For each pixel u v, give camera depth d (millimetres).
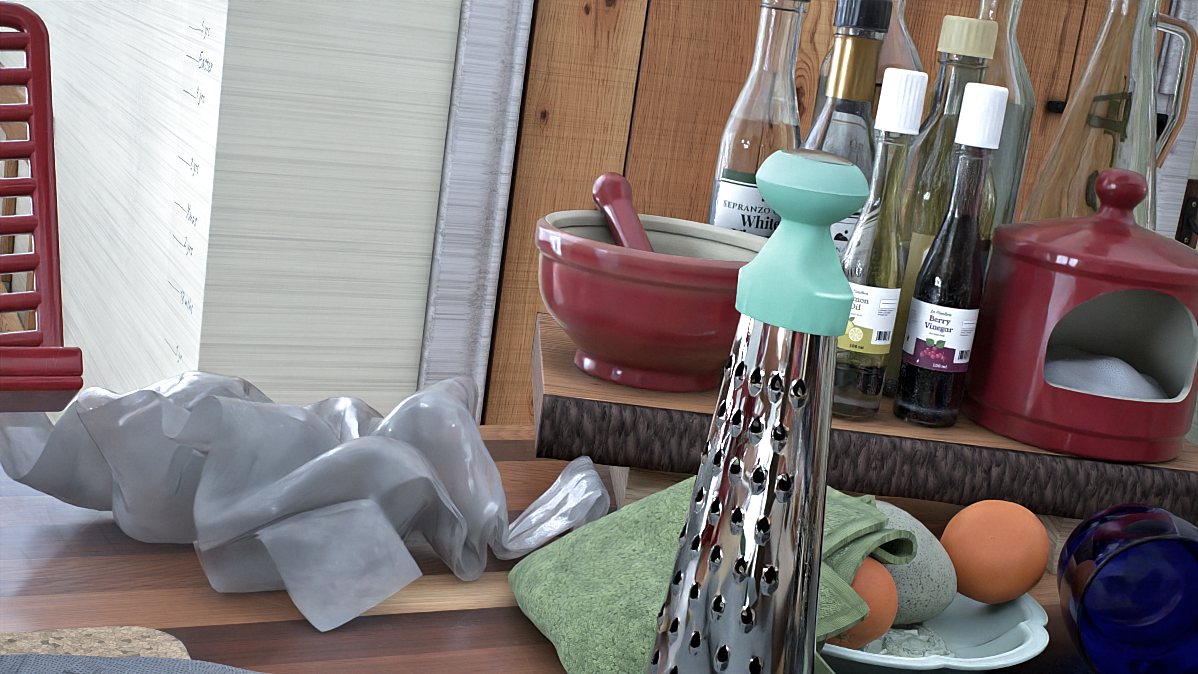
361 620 700
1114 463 868
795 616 557
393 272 1685
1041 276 864
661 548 695
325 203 1630
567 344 965
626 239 931
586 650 658
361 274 1669
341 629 688
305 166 1610
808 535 553
